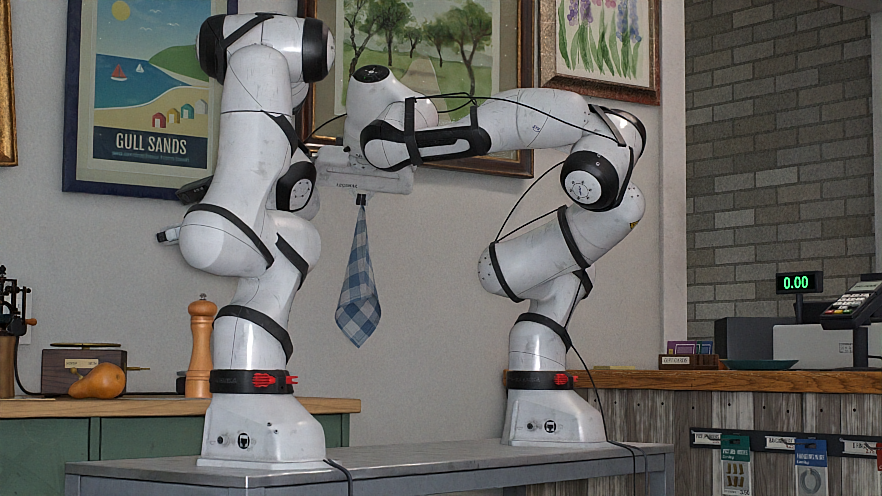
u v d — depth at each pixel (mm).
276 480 1977
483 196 3700
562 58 3864
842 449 2844
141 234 3141
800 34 5755
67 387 2761
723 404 3108
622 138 2567
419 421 3539
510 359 2807
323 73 2314
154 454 2641
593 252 2683
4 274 2677
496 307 3702
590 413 2738
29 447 2505
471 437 3629
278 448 2089
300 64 2293
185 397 2821
